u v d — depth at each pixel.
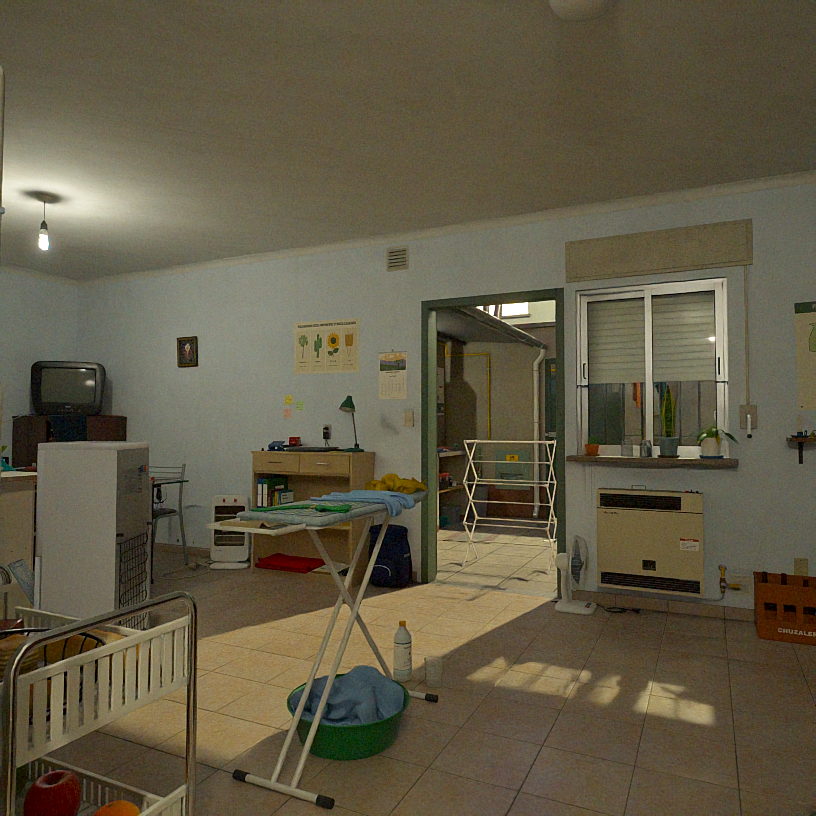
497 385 8.049
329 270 4.995
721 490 3.728
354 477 4.473
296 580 4.608
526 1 2.140
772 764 2.096
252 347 5.307
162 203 4.077
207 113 2.907
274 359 5.202
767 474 3.627
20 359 5.759
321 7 2.173
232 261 5.415
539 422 7.780
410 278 4.678
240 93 2.733
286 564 4.710
